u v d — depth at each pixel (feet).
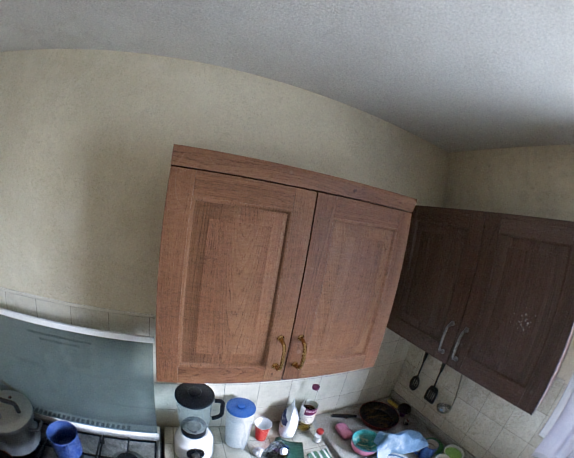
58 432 1.895
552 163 2.196
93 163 2.429
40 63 1.977
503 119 2.243
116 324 2.691
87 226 2.484
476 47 1.374
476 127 2.748
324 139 3.264
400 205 2.498
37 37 1.676
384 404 3.991
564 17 0.583
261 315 2.174
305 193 2.156
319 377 3.732
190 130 2.737
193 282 1.965
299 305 2.266
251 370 2.200
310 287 2.278
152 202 2.703
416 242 3.623
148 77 2.492
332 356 2.508
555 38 0.791
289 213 2.146
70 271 2.454
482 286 2.439
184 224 1.879
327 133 3.268
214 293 2.014
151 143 2.618
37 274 2.302
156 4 1.567
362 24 1.620
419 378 3.928
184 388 2.625
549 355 1.422
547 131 1.955
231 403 3.022
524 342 1.752
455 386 3.166
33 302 2.297
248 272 2.084
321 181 2.160
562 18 0.602
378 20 1.518
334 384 3.863
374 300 2.573
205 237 1.947
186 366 2.002
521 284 1.955
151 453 2.420
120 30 1.900
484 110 2.256
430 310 3.136
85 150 2.376
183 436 2.488
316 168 3.273
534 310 1.738
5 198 2.064
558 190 2.120
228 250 2.012
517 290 1.989
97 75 2.283
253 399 3.406
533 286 1.809
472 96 2.095
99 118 2.380
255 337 2.177
